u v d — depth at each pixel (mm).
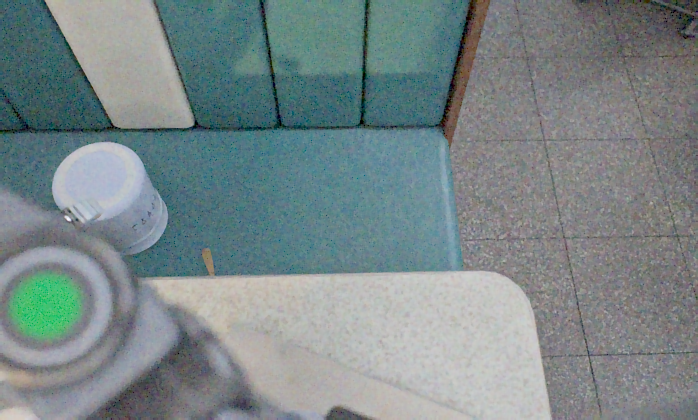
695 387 1356
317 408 591
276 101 1053
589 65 1788
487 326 647
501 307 658
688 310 1441
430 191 1052
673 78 1774
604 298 1449
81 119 1049
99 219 846
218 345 238
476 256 1491
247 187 1045
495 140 1655
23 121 1067
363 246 999
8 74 944
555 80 1758
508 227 1531
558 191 1584
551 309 1433
